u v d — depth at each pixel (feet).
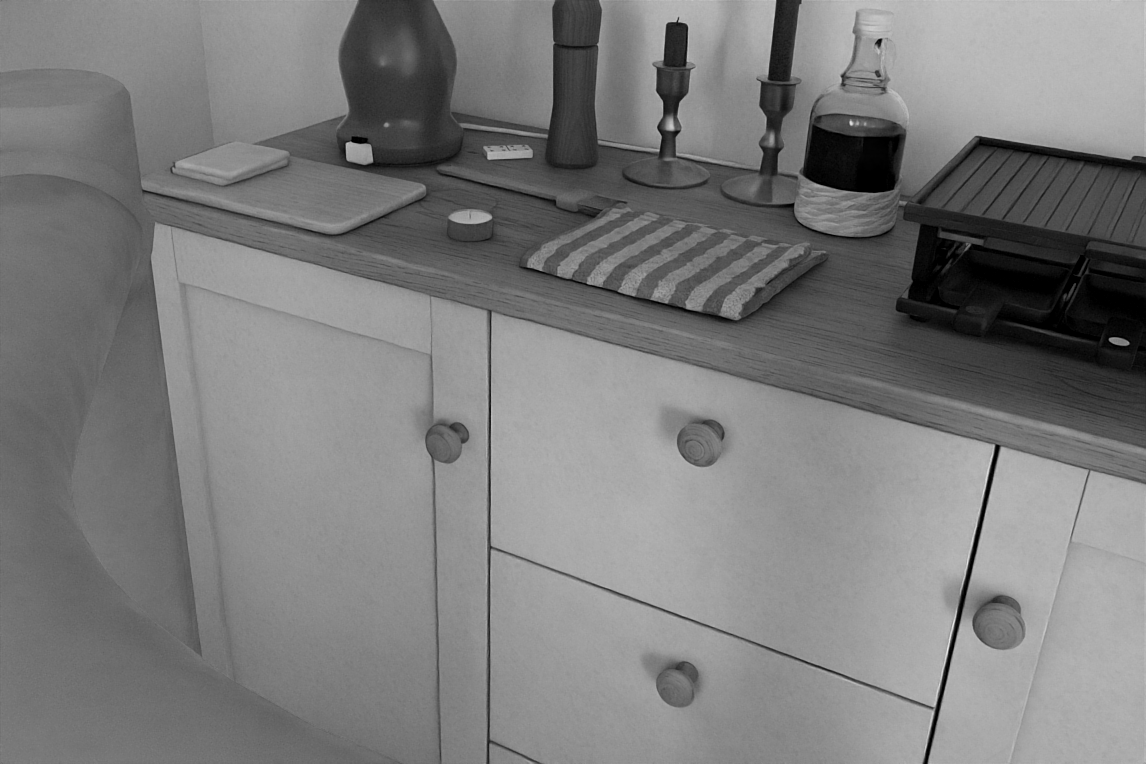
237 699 0.769
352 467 3.589
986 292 2.615
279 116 5.027
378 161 3.829
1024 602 2.626
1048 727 2.748
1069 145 3.531
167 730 0.717
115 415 1.943
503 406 3.160
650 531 3.076
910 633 2.804
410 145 3.808
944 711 2.842
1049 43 3.451
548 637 3.416
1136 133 3.429
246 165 3.553
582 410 3.032
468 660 3.629
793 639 2.982
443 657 3.682
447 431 3.178
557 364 3.015
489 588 3.482
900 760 2.963
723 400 2.810
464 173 3.740
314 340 3.457
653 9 4.013
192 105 5.112
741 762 3.232
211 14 4.994
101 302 1.537
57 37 4.446
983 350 2.733
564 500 3.182
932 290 2.844
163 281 3.648
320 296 3.340
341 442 3.570
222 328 3.637
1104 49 3.386
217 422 3.826
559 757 3.594
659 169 3.793
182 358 3.747
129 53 4.753
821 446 2.727
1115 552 2.478
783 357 2.665
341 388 3.479
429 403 3.327
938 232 2.853
